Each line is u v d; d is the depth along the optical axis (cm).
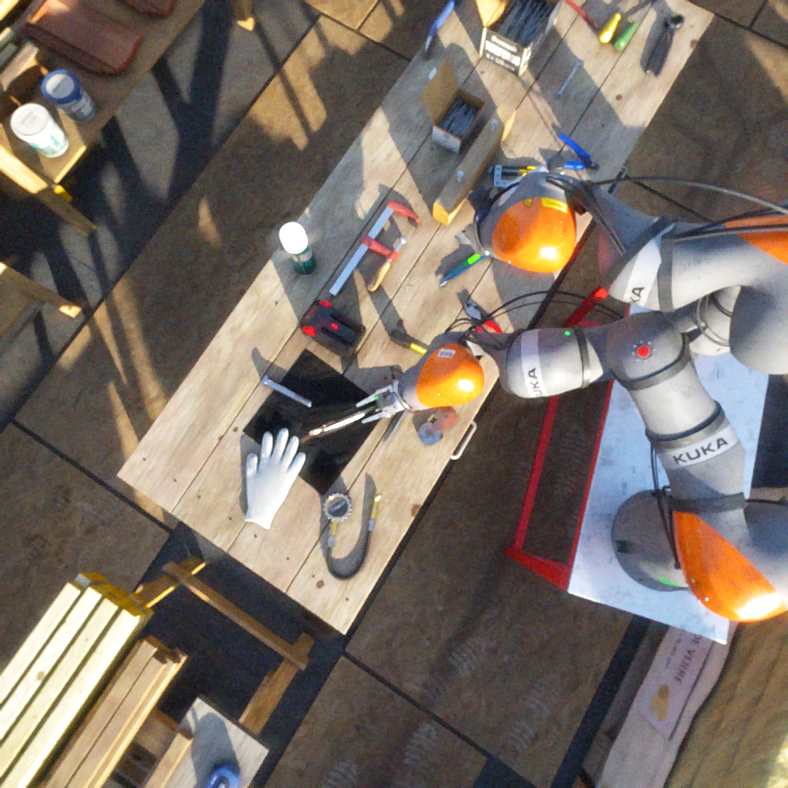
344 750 197.0
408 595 207.5
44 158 213.6
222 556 212.1
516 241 84.7
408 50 257.1
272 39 260.2
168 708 201.4
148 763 183.7
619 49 156.8
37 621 207.1
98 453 219.8
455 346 111.7
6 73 212.1
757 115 247.8
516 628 204.7
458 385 108.0
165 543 213.3
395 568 209.6
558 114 153.8
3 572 210.9
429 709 199.5
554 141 152.1
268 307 142.9
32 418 223.0
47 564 211.3
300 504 132.6
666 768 156.9
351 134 248.2
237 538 131.1
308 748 197.3
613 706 197.9
